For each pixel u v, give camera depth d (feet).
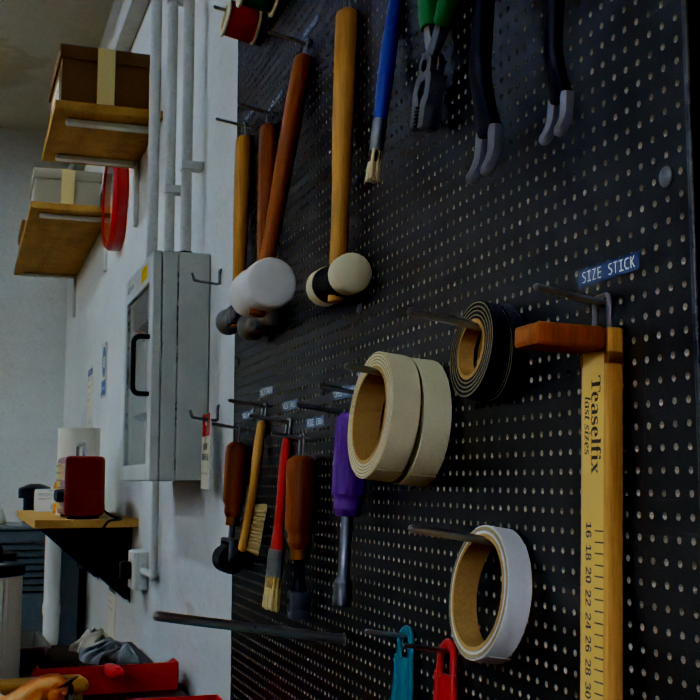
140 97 8.550
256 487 4.711
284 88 4.704
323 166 4.135
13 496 15.535
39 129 16.112
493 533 2.561
